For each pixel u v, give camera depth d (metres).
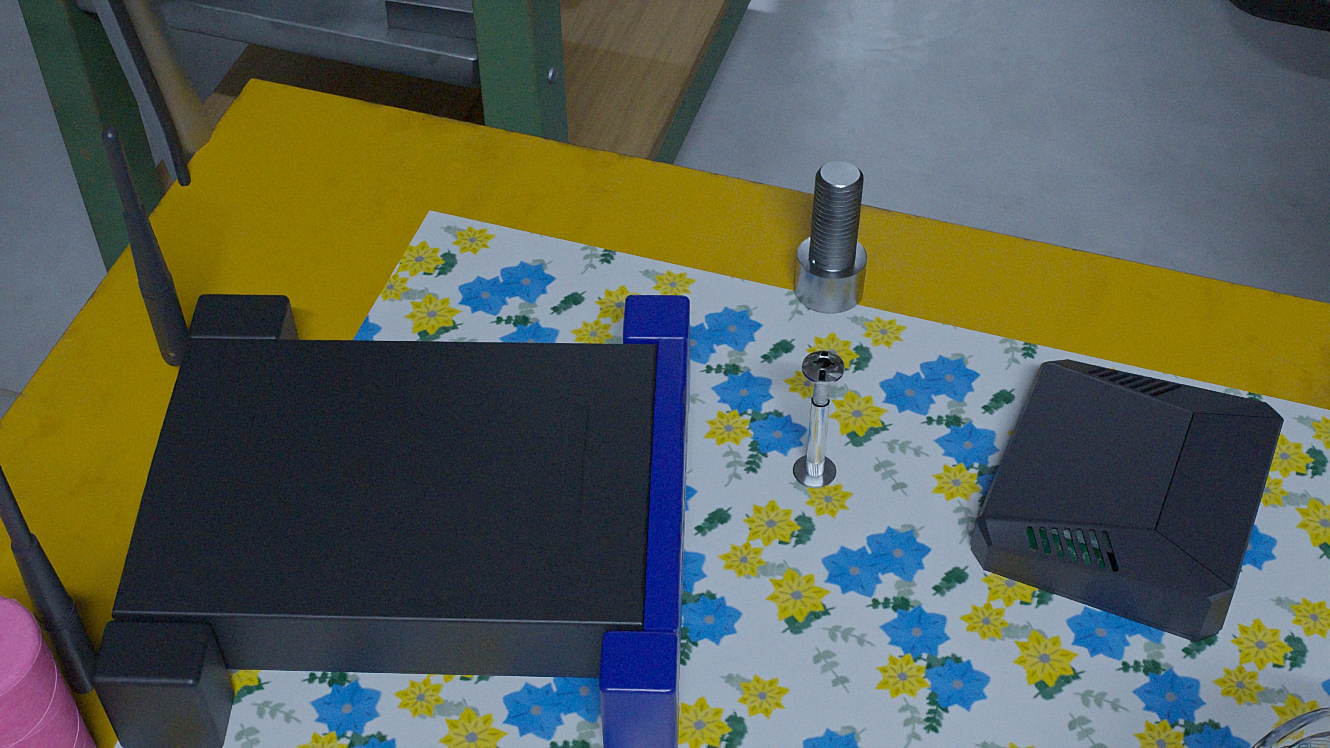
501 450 0.675
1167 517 0.673
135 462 0.737
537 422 0.684
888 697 0.659
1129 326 0.781
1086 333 0.778
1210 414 0.707
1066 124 1.446
